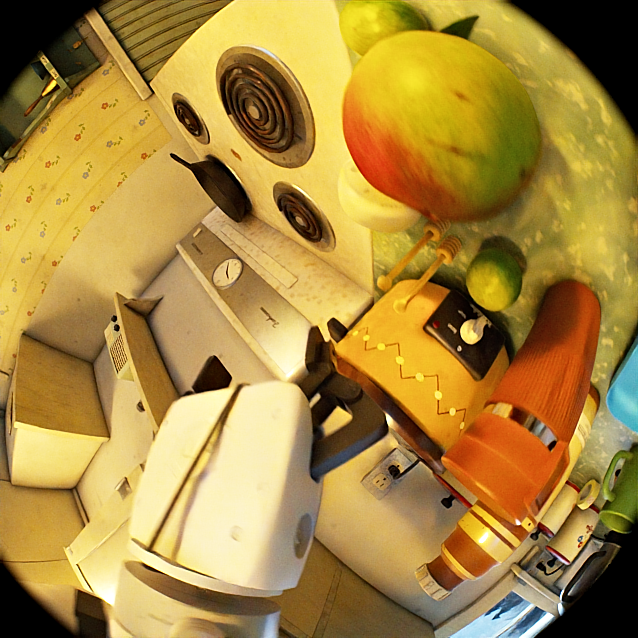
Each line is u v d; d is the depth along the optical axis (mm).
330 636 138
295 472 82
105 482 606
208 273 691
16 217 279
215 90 253
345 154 234
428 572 128
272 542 58
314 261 601
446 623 180
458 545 129
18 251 344
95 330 799
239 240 707
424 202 74
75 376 694
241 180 554
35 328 529
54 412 476
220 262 684
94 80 204
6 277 333
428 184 61
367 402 111
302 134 250
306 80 160
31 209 320
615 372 79
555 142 52
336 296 547
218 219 798
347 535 405
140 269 829
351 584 302
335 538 408
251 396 115
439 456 197
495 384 213
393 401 216
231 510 67
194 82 253
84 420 601
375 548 374
